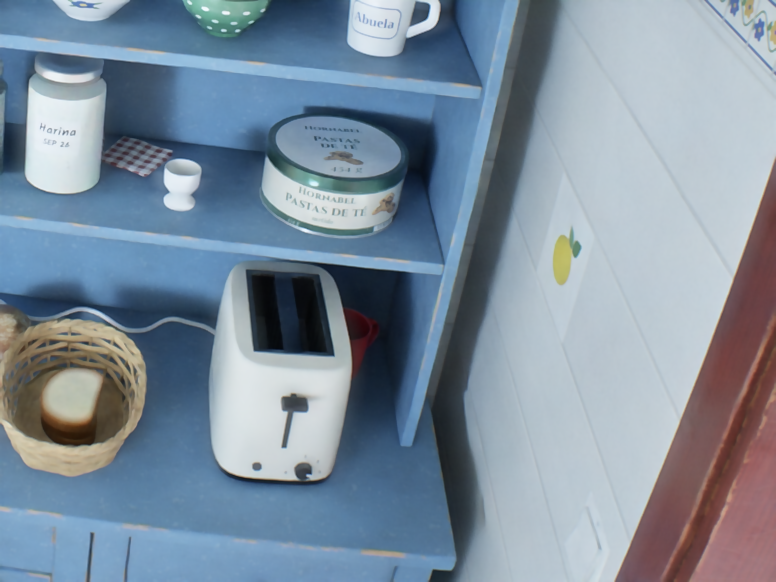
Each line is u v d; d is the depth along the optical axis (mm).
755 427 807
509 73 1615
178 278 1770
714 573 861
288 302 1528
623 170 1145
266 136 1663
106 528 1390
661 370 981
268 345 1577
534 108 1495
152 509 1411
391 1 1368
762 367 805
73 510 1400
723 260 891
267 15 1501
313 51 1404
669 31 1065
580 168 1281
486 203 1683
